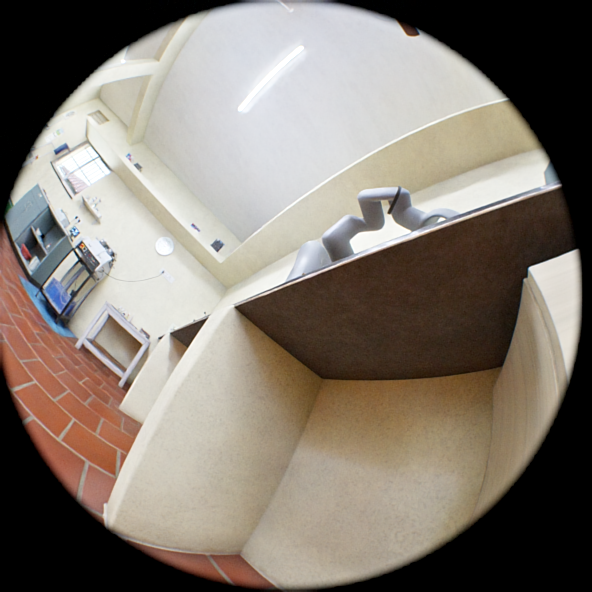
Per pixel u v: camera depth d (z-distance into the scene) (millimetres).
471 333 246
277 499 386
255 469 406
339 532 216
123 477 203
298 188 2396
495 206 114
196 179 2802
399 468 287
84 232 1649
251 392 477
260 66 1174
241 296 2259
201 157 2434
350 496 297
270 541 251
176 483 261
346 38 664
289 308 410
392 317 308
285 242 2001
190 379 383
